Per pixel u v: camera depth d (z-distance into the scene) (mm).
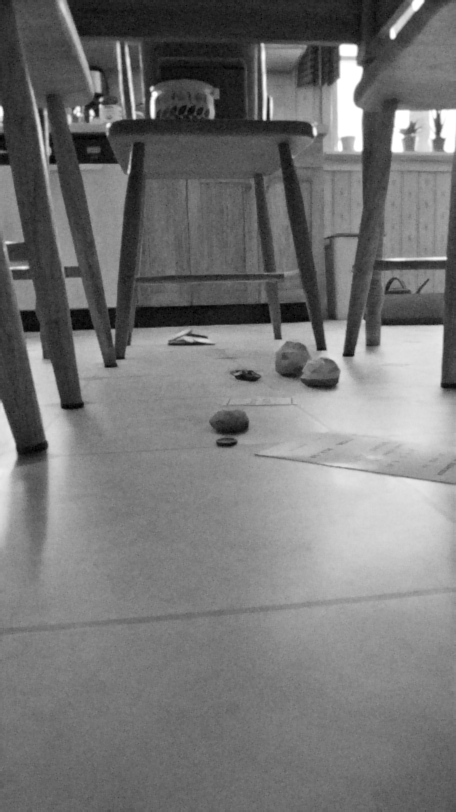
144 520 278
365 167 1231
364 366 895
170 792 120
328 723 139
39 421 418
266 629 181
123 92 1442
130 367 989
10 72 573
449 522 263
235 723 140
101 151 2608
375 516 274
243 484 329
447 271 658
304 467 359
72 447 429
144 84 1311
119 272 1138
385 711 143
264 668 162
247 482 332
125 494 318
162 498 309
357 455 380
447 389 646
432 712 141
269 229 1492
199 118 1168
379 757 128
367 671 159
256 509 288
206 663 165
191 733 137
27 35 668
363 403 575
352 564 224
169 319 2848
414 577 212
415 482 322
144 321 2835
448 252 658
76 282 2692
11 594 208
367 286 1016
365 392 643
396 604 194
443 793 117
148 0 1126
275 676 158
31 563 234
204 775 125
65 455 406
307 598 200
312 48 3060
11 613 195
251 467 363
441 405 551
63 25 651
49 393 711
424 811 113
